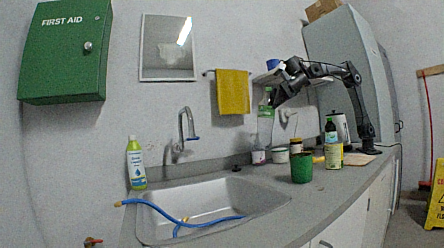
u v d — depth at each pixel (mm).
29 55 392
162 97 763
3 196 282
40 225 430
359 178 405
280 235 252
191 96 823
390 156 527
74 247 484
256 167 797
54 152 524
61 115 555
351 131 975
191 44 835
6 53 334
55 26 442
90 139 606
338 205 301
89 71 506
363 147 671
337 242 331
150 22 752
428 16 811
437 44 807
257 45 1041
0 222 232
